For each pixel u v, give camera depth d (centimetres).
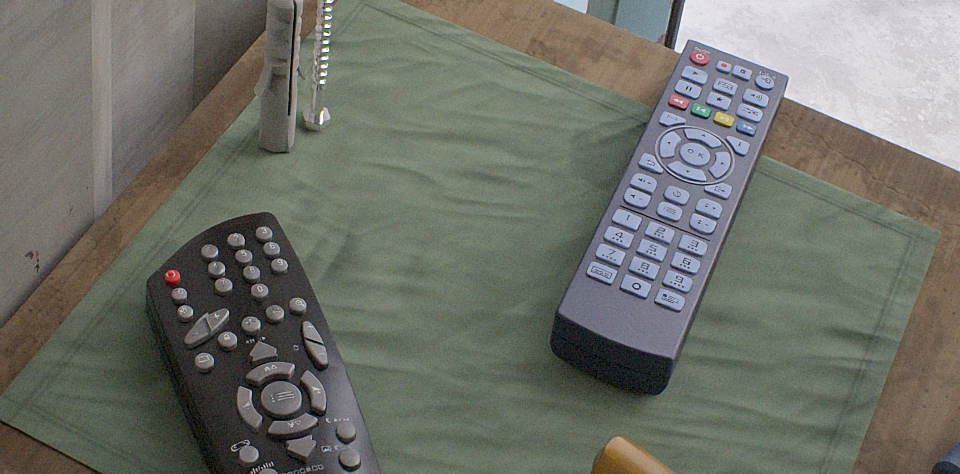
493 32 85.9
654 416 70.8
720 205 76.1
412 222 76.4
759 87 82.0
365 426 66.3
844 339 75.1
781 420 71.6
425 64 83.5
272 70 75.6
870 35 256.2
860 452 71.1
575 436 69.6
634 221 74.7
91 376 68.4
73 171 72.4
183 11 84.9
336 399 66.7
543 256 76.0
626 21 150.8
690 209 75.8
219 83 80.9
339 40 83.8
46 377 68.1
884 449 71.4
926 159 83.8
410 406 69.6
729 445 70.3
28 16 64.9
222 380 66.5
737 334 74.4
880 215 80.6
